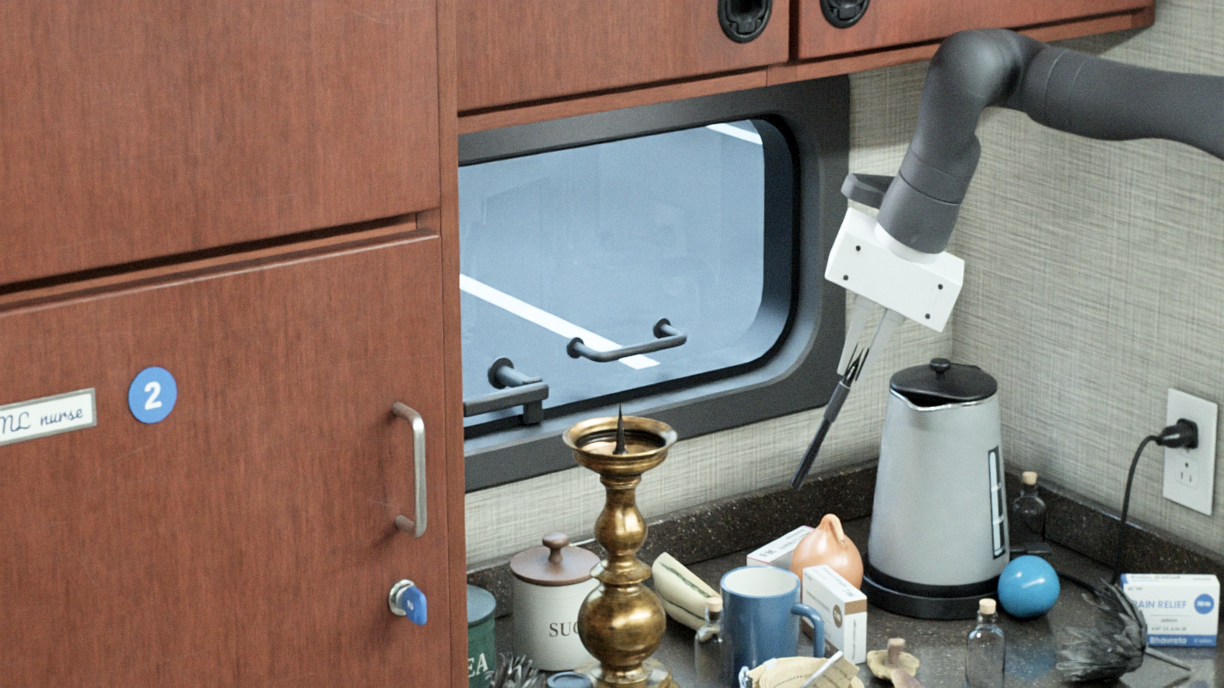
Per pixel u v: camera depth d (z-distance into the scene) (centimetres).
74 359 188.9
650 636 254.6
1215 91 239.7
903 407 282.8
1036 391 306.3
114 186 187.8
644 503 295.7
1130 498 295.9
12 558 189.4
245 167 193.5
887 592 285.6
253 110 192.9
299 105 195.0
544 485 287.1
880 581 288.0
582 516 291.0
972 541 283.6
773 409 302.5
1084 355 298.7
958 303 315.6
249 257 197.6
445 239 207.3
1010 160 304.1
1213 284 280.4
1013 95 258.2
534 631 271.1
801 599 284.7
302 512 202.6
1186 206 282.0
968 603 283.5
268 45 192.5
